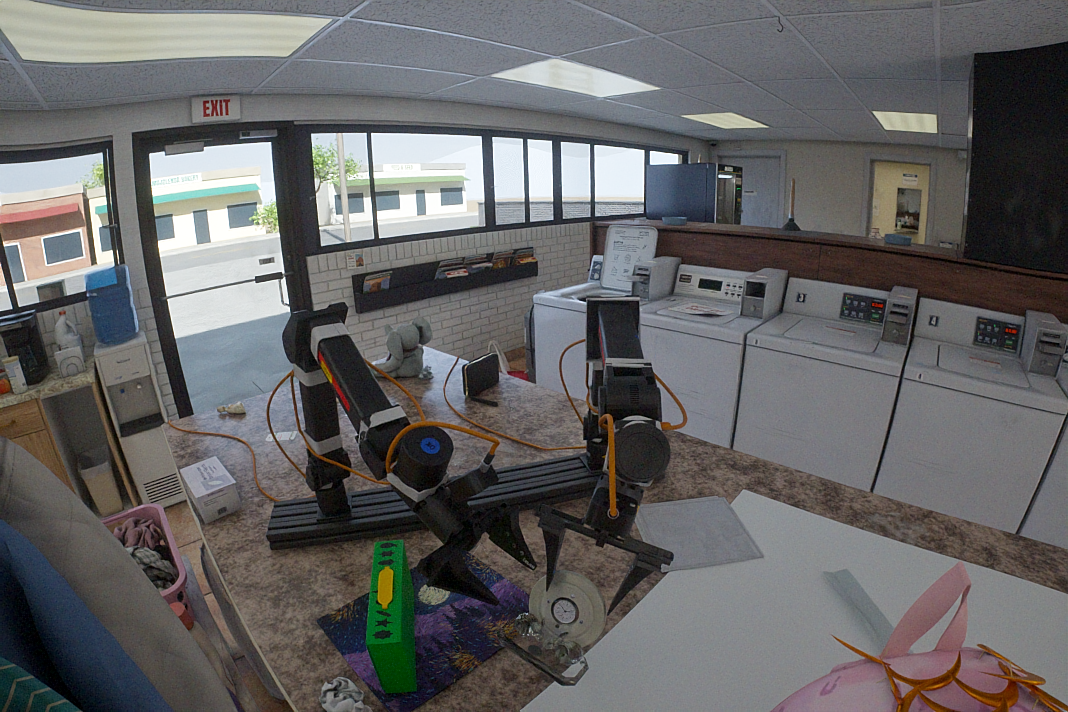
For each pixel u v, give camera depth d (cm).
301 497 104.1
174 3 112.1
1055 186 142.5
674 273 289.5
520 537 61.6
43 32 106.9
